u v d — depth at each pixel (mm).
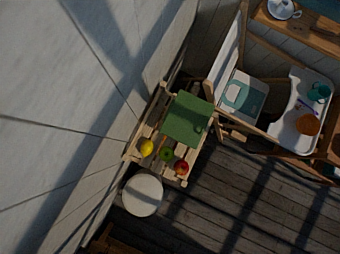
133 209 1112
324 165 1342
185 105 678
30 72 152
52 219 356
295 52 947
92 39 212
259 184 1649
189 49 1345
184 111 674
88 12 185
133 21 292
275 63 1085
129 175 1550
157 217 1520
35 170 225
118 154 706
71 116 246
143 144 778
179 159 829
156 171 814
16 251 275
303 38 711
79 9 171
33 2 128
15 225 239
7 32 121
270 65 1120
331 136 947
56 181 295
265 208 1600
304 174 1672
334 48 713
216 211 1564
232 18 926
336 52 711
